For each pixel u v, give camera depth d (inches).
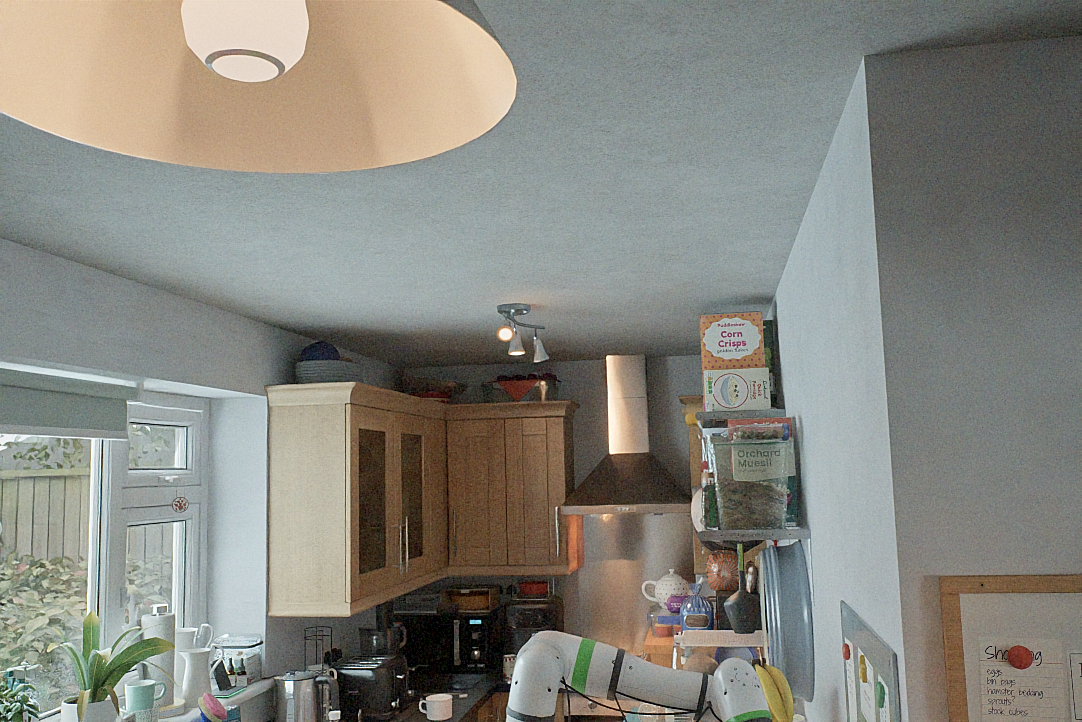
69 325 97.65
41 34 19.43
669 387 194.91
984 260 51.70
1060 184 51.46
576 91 57.99
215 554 139.37
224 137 23.14
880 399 53.66
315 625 154.01
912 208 52.63
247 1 17.67
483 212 84.28
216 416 141.70
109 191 75.38
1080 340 50.44
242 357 133.82
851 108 59.01
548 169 72.79
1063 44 52.22
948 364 51.43
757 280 118.33
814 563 93.31
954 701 48.96
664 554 191.30
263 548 138.23
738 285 121.26
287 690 132.29
